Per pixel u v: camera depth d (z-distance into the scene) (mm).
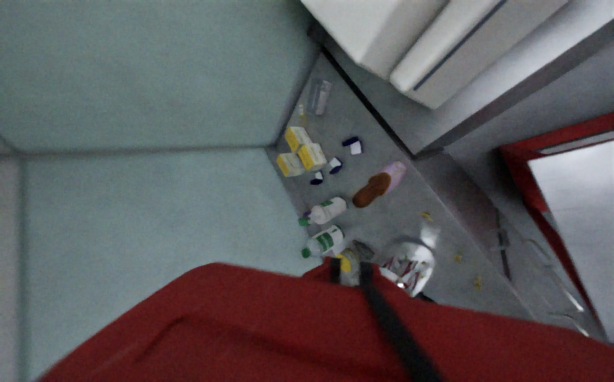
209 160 793
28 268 400
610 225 275
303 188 945
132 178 600
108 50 400
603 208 276
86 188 524
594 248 290
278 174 971
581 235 297
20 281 386
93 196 523
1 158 467
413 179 505
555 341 59
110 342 52
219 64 538
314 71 698
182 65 494
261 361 51
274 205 850
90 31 364
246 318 63
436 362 51
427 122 448
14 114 414
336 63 686
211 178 752
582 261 302
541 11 229
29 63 361
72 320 395
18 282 384
